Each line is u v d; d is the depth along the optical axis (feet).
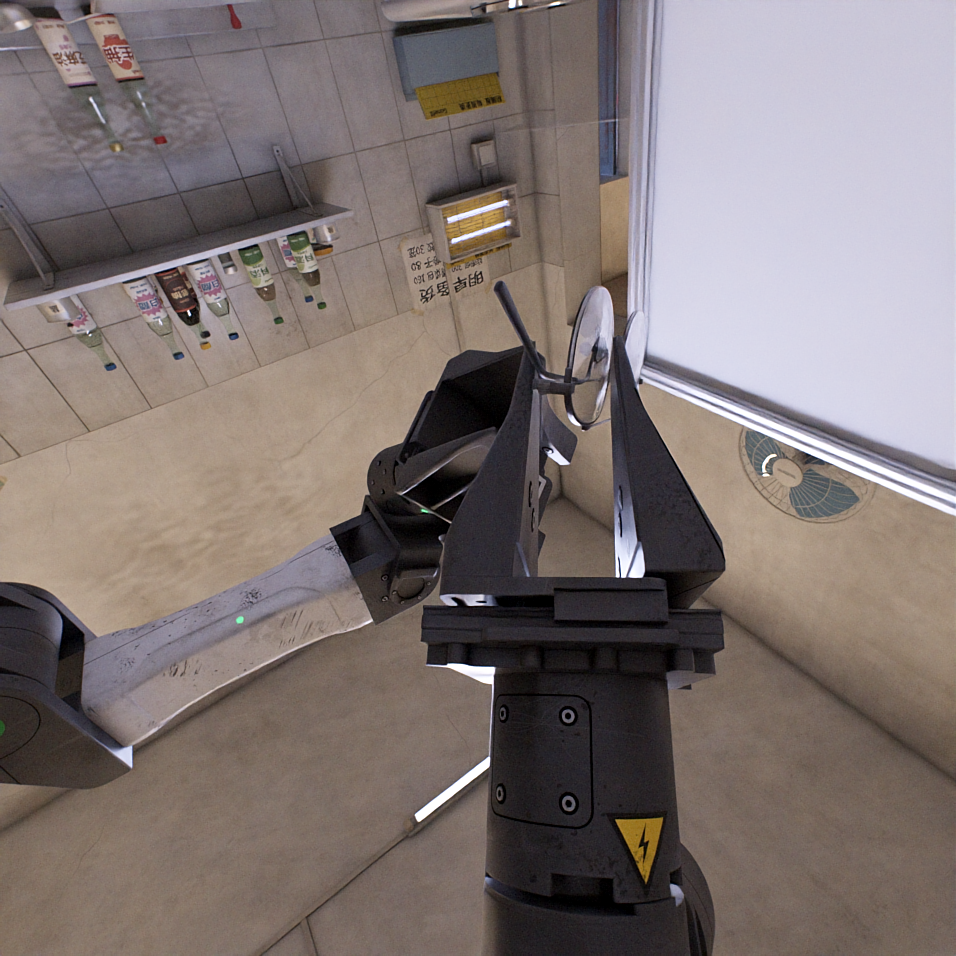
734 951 5.542
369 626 9.427
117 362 5.717
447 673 8.493
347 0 5.421
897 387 2.370
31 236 4.909
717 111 2.457
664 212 2.938
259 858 6.801
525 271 8.203
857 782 6.548
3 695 0.918
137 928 6.437
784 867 6.007
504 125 6.936
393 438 8.254
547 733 0.477
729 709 7.435
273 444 7.171
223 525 7.297
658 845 0.450
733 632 8.351
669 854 0.457
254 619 1.206
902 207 2.062
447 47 5.916
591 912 0.423
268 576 1.296
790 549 6.839
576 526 10.646
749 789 6.640
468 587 0.462
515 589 0.456
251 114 5.392
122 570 6.788
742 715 7.347
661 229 3.007
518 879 0.446
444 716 7.939
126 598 6.989
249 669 1.262
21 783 1.022
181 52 4.913
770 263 2.581
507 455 0.510
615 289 17.453
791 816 6.365
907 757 6.690
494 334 8.429
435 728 7.813
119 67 4.406
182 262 4.891
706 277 2.912
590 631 0.435
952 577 5.290
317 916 6.248
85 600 6.700
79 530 6.280
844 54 2.002
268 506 7.559
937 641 5.748
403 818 6.926
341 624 1.318
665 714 0.513
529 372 0.546
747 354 2.925
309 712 8.286
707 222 2.754
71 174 4.870
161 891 6.687
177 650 1.151
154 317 5.142
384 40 5.751
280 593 1.248
